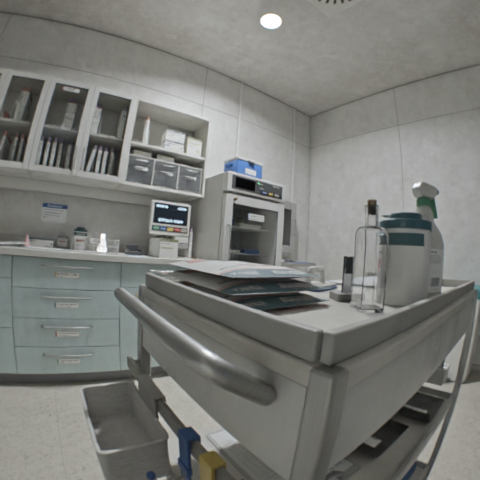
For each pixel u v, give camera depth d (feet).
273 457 0.691
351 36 6.591
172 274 1.686
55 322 4.695
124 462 0.930
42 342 4.497
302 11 5.936
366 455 1.630
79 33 6.309
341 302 1.614
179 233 7.311
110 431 1.341
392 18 5.441
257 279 1.405
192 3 5.875
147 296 1.655
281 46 7.589
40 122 5.028
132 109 6.337
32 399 3.861
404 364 0.960
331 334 0.640
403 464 1.349
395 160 8.778
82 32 6.360
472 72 6.157
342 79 8.933
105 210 7.157
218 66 8.945
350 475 1.417
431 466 2.123
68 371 4.756
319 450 0.560
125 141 6.272
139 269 5.806
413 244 1.434
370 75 8.339
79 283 5.036
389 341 0.820
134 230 7.653
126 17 6.233
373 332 0.757
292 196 11.346
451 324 1.543
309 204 12.032
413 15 5.082
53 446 2.844
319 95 10.311
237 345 0.876
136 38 7.254
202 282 1.387
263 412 0.757
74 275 4.976
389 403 0.902
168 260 6.129
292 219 10.601
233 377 0.634
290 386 0.688
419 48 6.285
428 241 1.449
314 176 11.903
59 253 4.748
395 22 5.555
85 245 6.443
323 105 11.076
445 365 2.580
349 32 6.438
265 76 9.410
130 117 6.318
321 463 0.568
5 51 5.057
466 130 6.593
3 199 5.494
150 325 0.926
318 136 11.828
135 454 0.966
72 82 5.385
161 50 7.974
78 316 4.987
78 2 5.279
